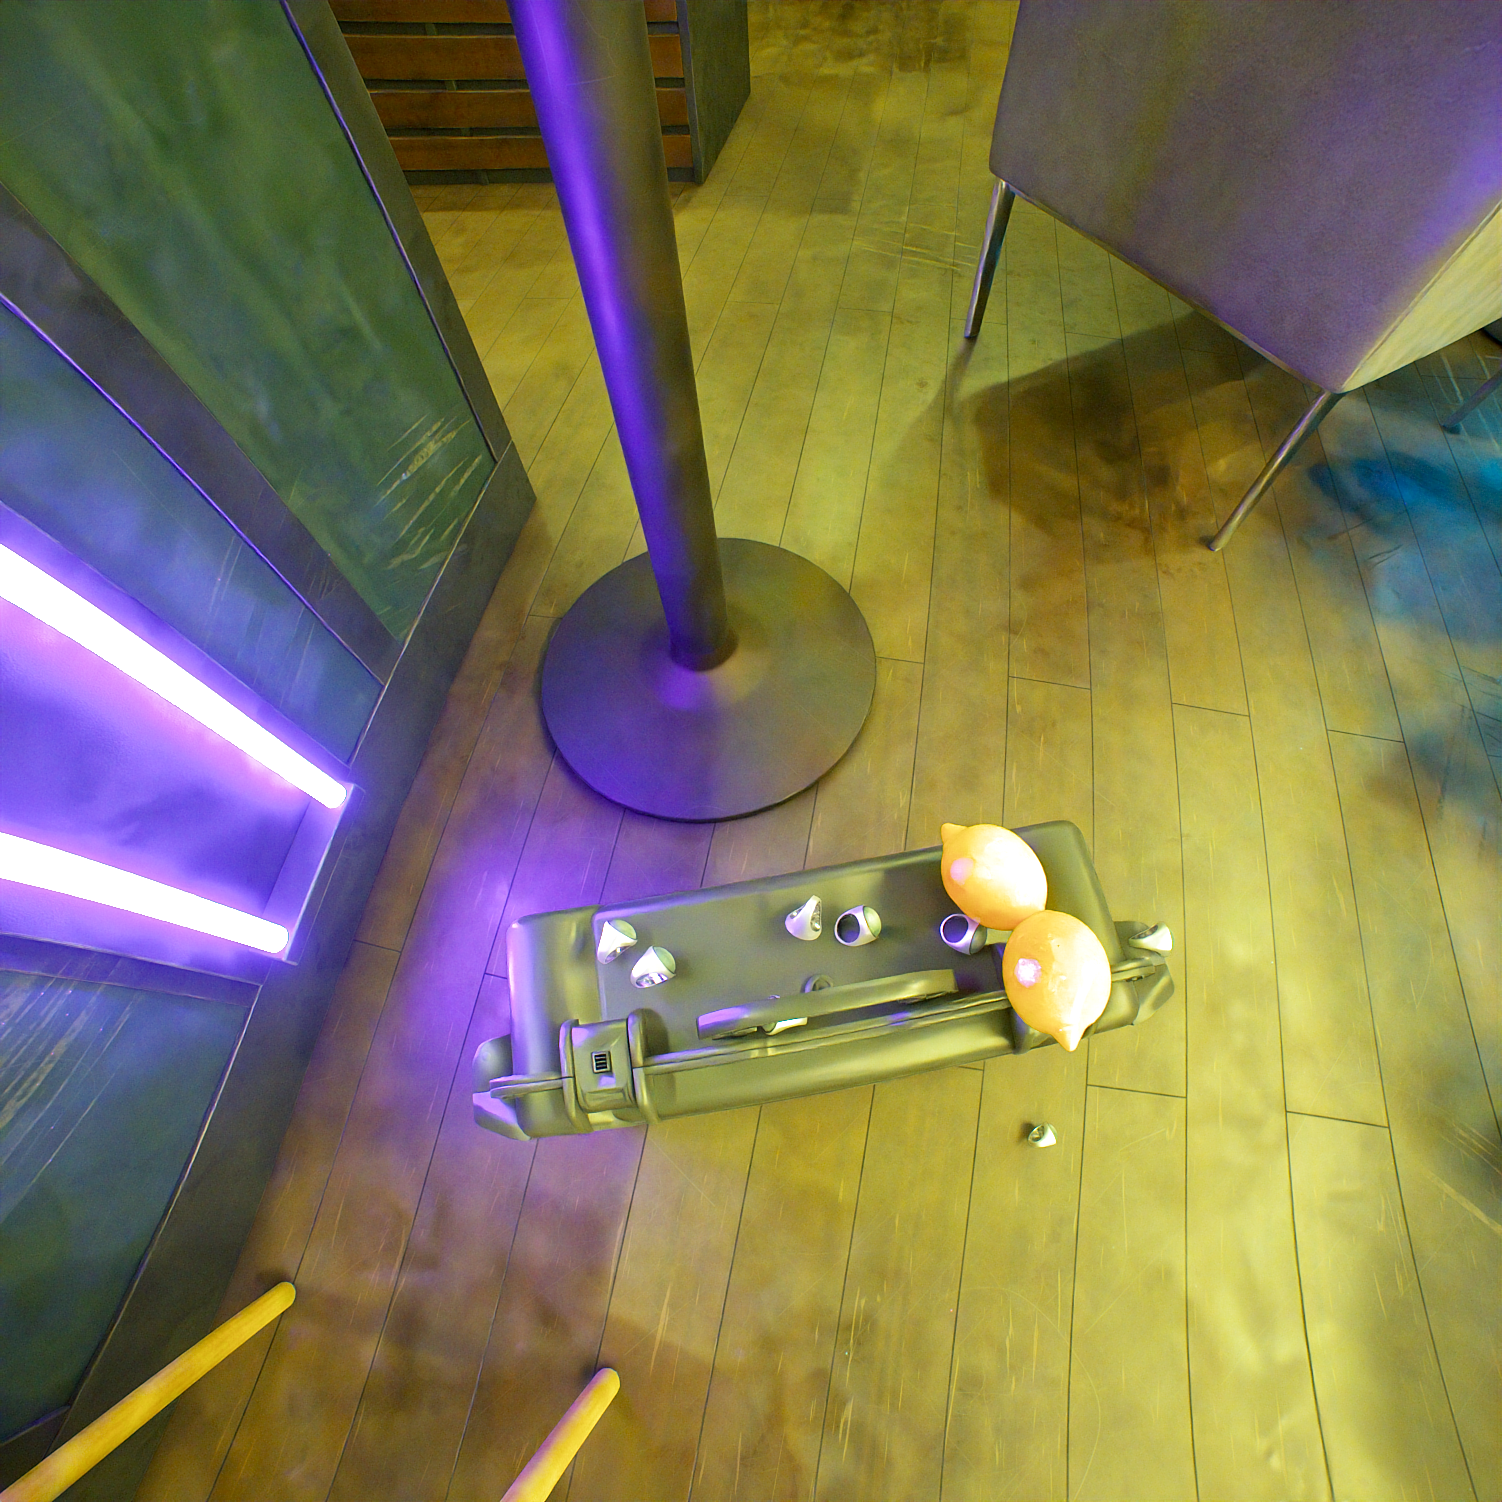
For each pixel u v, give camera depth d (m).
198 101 0.478
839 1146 0.708
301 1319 0.651
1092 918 0.450
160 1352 0.597
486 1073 0.449
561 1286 0.660
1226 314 0.798
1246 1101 0.697
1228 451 1.114
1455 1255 0.626
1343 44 0.602
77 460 0.438
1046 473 1.099
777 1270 0.660
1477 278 0.652
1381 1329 0.605
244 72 0.506
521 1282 0.662
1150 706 0.908
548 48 0.326
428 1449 0.602
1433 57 0.563
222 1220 0.647
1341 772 0.853
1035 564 1.017
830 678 0.914
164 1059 0.572
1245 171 0.703
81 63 0.415
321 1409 0.619
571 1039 0.416
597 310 0.465
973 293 1.184
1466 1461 0.568
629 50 0.335
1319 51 0.616
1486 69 0.545
